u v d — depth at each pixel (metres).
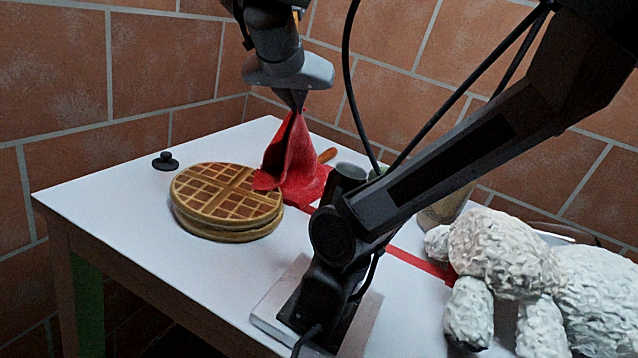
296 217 0.587
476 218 0.460
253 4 0.382
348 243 0.317
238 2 0.385
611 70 0.184
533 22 0.264
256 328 0.381
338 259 0.329
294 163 0.667
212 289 0.412
